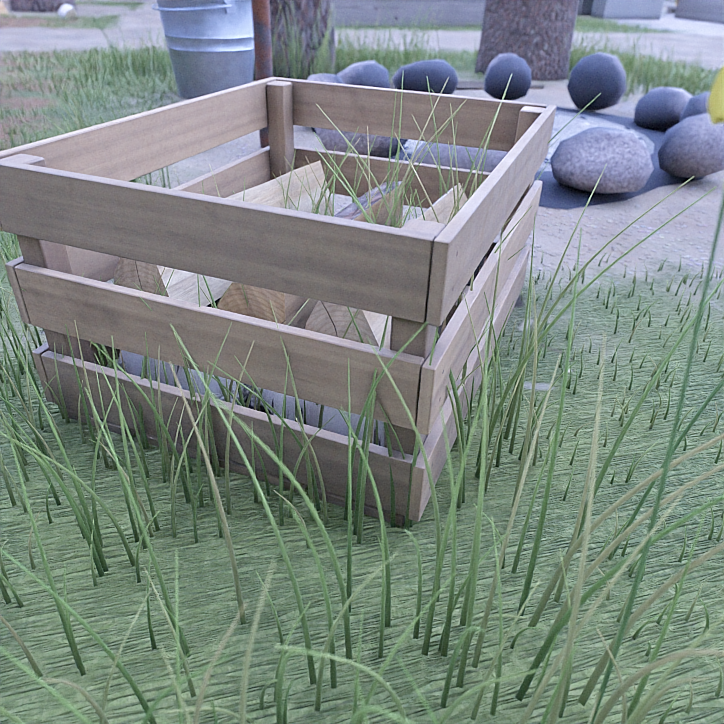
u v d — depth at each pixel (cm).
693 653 20.6
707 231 97.4
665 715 33.2
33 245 46.0
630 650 37.2
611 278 81.7
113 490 47.0
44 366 51.5
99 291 44.4
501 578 41.3
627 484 49.1
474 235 38.5
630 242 92.6
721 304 76.2
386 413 39.9
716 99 18.9
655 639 37.8
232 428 46.3
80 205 41.0
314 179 71.3
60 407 53.2
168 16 162.6
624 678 35.7
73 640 33.2
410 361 37.2
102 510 45.3
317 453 44.2
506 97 176.4
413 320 35.6
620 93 164.7
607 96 163.8
